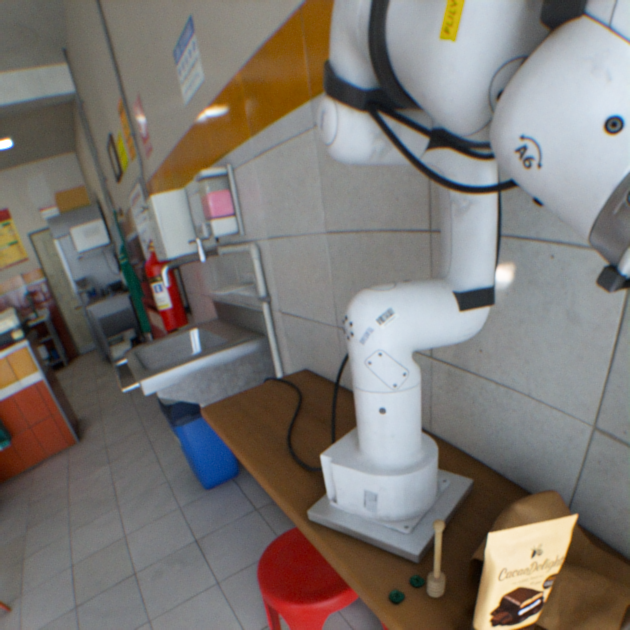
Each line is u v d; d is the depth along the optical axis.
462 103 0.143
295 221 0.681
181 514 1.894
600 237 0.138
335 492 0.549
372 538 0.511
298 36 0.370
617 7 0.067
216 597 1.513
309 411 0.805
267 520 1.803
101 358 4.675
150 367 1.285
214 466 1.939
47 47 1.344
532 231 0.351
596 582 0.417
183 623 1.435
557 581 0.443
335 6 0.148
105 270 3.602
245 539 1.727
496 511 0.553
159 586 1.572
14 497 2.257
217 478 1.995
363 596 0.489
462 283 0.365
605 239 0.136
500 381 0.521
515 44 0.110
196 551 1.700
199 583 1.569
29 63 1.422
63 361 4.713
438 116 0.159
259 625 1.412
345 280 0.671
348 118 0.214
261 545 1.694
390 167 0.433
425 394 0.672
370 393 0.414
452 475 0.587
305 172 0.567
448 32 0.113
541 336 0.427
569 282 0.357
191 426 1.718
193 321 1.800
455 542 0.517
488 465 0.635
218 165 0.785
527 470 0.568
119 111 1.202
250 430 0.771
